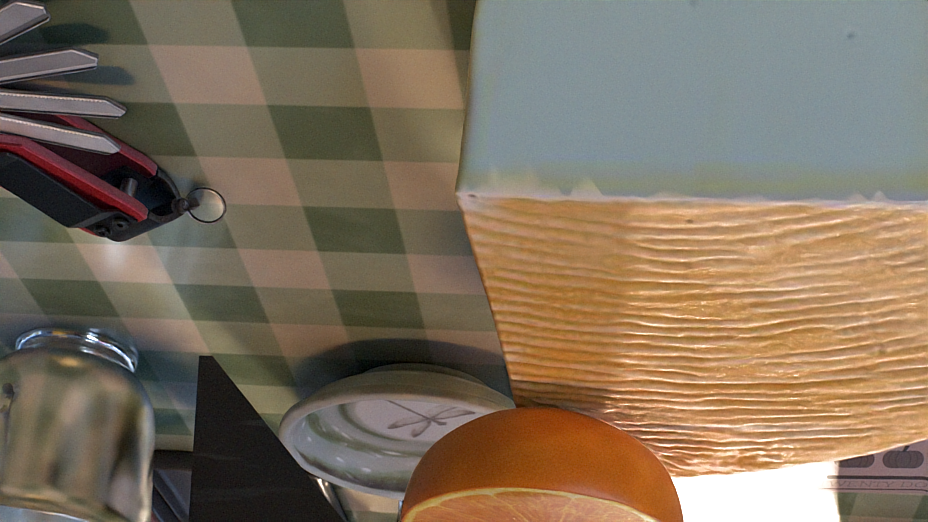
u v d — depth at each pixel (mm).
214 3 373
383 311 507
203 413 169
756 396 386
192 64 396
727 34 326
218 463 158
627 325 360
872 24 323
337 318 514
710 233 320
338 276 489
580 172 315
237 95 406
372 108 406
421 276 484
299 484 155
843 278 331
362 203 448
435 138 415
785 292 339
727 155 313
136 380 542
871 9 325
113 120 422
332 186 442
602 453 379
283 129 418
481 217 325
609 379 386
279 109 410
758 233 318
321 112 410
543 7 335
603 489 373
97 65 400
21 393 516
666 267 334
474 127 323
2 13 371
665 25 329
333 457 576
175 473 647
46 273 505
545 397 399
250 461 159
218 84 403
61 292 516
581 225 323
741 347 364
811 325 351
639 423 407
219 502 150
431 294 494
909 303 339
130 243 482
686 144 315
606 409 402
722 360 370
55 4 379
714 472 434
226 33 383
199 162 437
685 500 630
